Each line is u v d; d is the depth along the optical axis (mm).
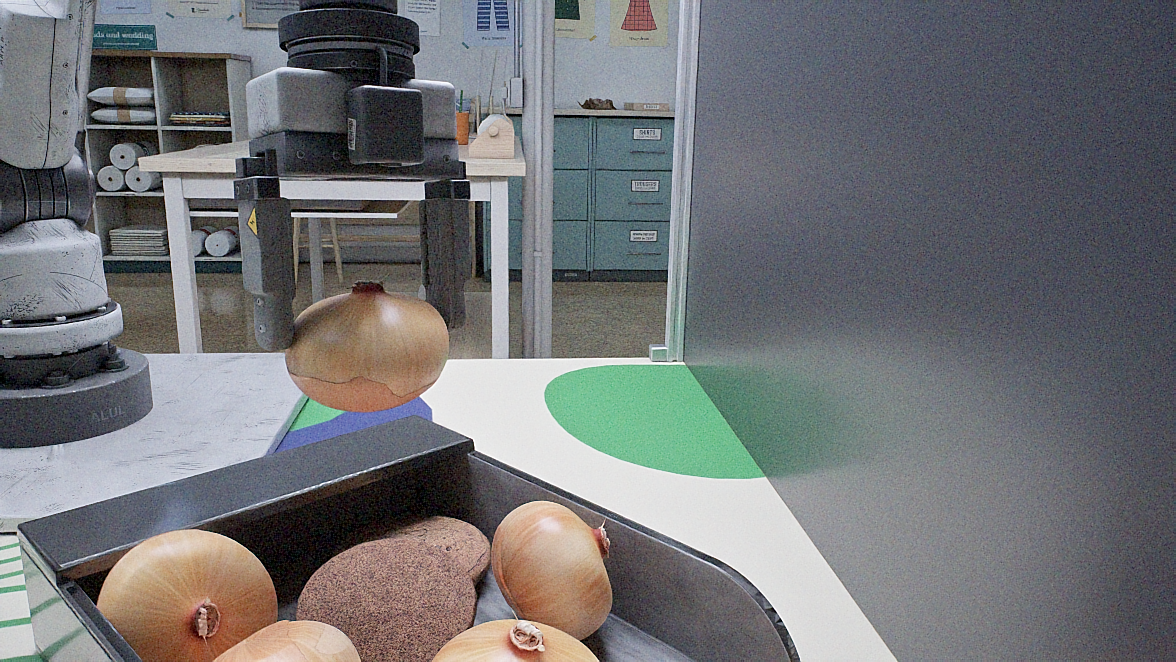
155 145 5428
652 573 505
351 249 5697
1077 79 349
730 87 862
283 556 595
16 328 744
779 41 713
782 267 709
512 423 870
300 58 433
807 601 569
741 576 467
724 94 884
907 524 496
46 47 686
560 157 5048
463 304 494
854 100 565
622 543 519
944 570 455
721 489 731
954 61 442
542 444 819
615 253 5214
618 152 5068
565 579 460
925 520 475
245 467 564
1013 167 392
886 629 523
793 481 686
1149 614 312
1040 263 373
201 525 488
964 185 433
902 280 500
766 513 690
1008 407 397
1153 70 308
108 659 393
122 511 502
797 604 566
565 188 5095
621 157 5077
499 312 2131
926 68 471
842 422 588
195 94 5374
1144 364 314
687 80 1006
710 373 949
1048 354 368
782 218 708
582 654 413
